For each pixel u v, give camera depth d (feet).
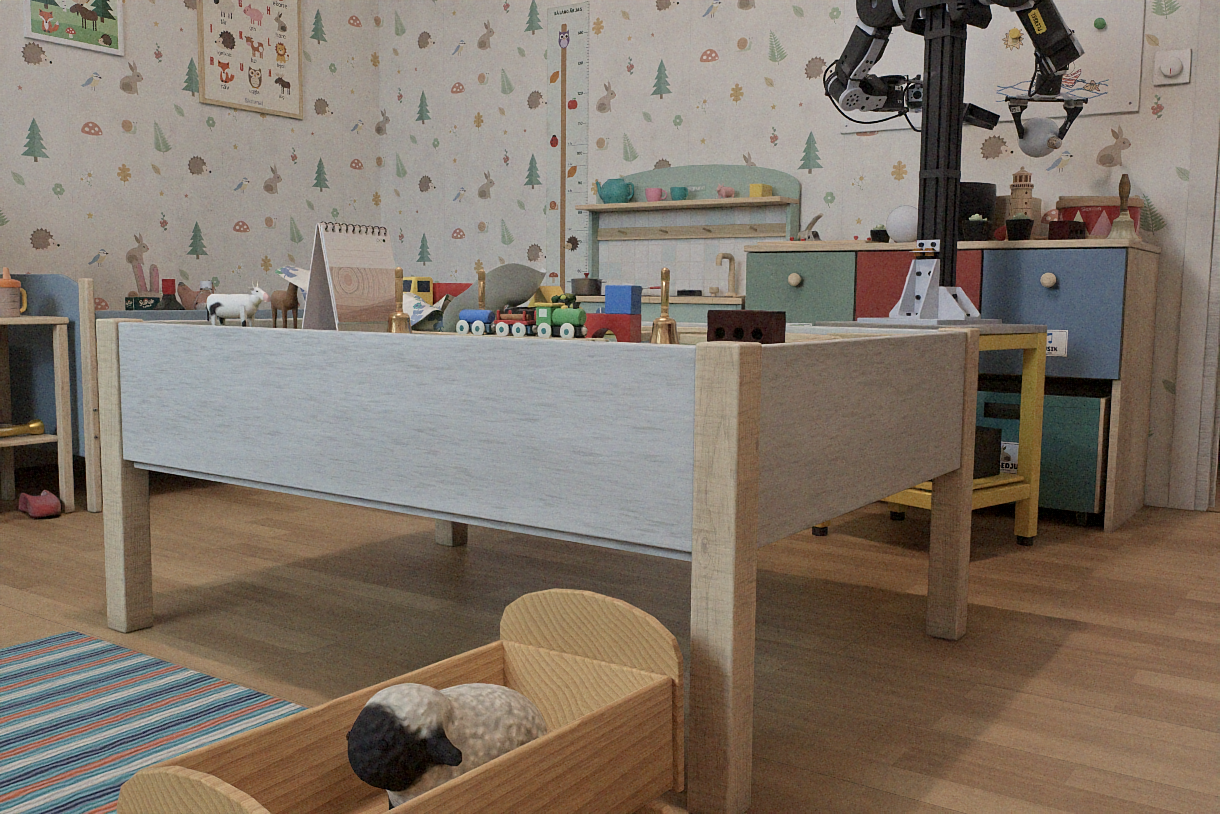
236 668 5.073
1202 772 4.072
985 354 8.553
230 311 5.543
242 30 12.287
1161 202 9.098
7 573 6.709
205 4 11.885
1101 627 5.853
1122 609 6.197
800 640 5.576
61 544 7.480
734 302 10.007
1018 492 7.594
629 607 3.532
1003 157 9.780
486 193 13.185
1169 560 7.372
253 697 4.667
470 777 2.716
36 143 10.540
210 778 2.521
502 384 4.039
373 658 5.232
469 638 5.550
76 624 5.709
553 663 3.694
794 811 3.729
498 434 4.069
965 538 5.582
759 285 9.604
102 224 11.138
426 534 7.912
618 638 3.558
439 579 6.680
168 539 7.664
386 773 2.882
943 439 5.244
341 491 4.581
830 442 4.138
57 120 10.690
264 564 6.997
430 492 4.291
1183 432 9.108
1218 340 8.996
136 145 11.382
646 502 3.721
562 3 12.338
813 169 10.805
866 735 4.380
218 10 12.020
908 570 7.025
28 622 5.734
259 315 9.664
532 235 12.843
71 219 10.872
